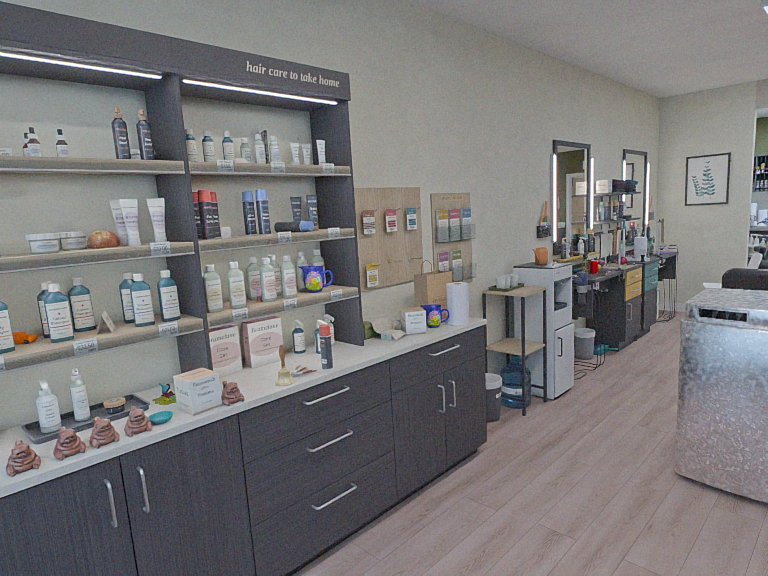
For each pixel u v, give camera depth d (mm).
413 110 3014
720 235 6036
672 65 4709
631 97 5560
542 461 2918
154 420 1624
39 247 1525
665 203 6404
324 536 2130
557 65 4272
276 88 1980
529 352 3533
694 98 6005
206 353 1877
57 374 1768
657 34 3781
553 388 3781
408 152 3010
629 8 3230
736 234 5921
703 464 2527
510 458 2973
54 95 1700
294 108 2360
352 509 2239
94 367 1852
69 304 1779
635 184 5226
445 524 2388
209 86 1892
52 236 1542
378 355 2286
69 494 1419
